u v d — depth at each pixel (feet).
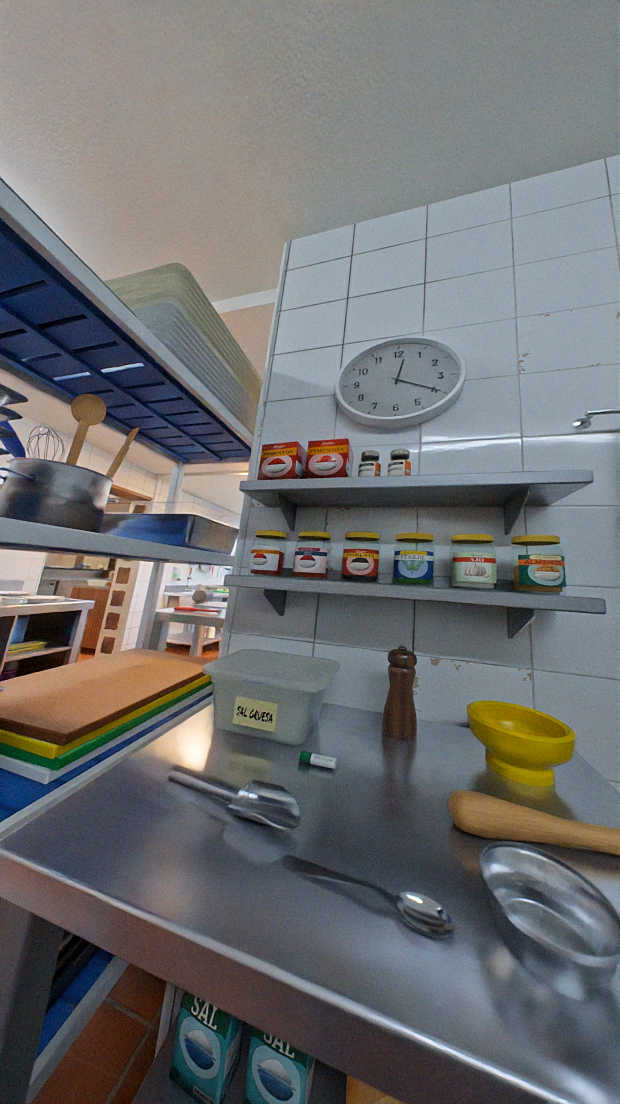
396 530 2.272
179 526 2.296
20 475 1.628
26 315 1.606
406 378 2.441
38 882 0.822
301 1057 1.370
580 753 1.712
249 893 0.799
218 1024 1.450
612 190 2.444
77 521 1.776
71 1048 1.951
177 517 2.297
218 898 0.782
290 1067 1.370
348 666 2.140
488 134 2.434
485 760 1.484
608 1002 0.628
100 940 0.746
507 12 1.914
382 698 2.038
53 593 13.920
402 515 2.286
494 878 0.828
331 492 2.050
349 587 1.783
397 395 2.429
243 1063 1.516
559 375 2.219
